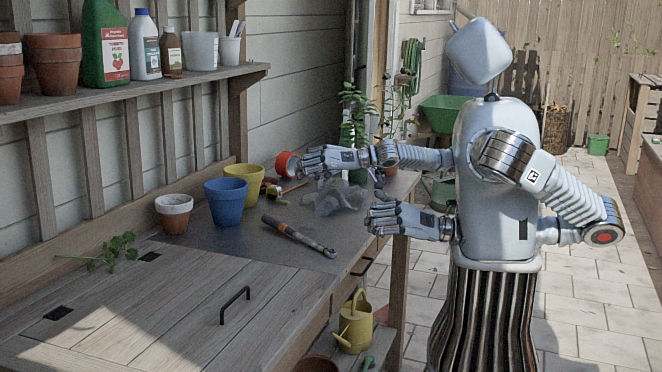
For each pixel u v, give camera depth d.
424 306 2.972
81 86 1.266
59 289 1.252
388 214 1.326
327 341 2.254
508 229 1.303
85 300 1.209
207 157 1.935
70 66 1.117
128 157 1.496
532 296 1.378
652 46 8.071
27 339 1.063
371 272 3.341
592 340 2.692
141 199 1.549
